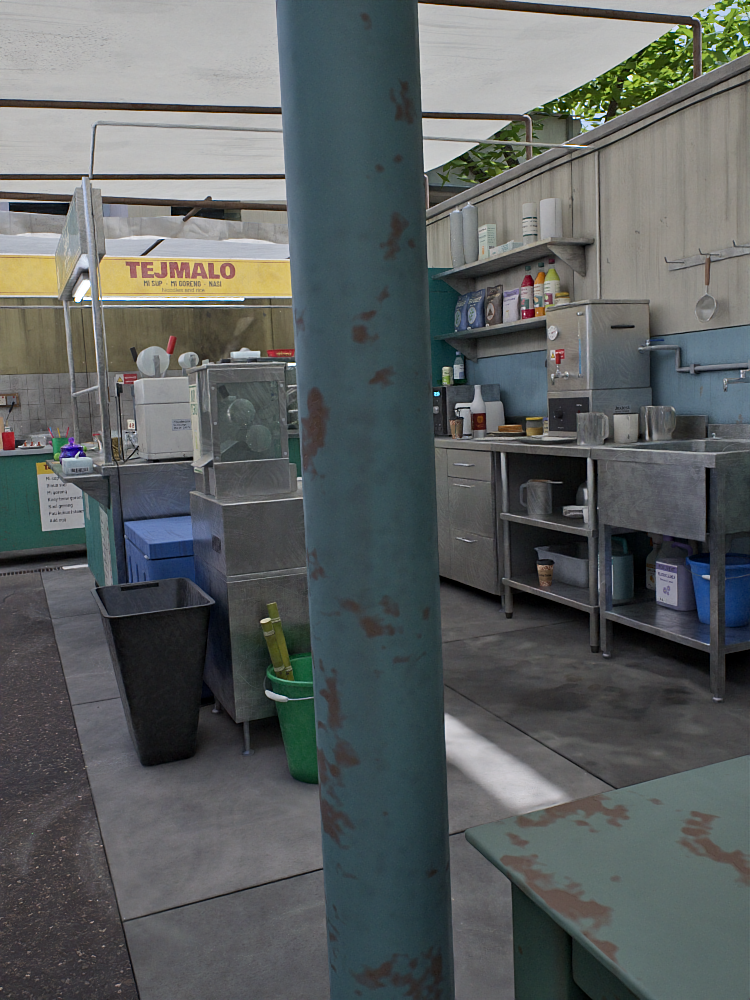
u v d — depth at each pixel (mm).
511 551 4292
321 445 291
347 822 304
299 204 286
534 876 253
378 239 279
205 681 3072
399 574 292
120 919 1900
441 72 3944
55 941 1805
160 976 1678
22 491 6243
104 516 4086
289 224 296
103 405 3683
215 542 2717
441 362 5529
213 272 6650
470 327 5193
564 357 3951
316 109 276
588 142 4277
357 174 276
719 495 2895
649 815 286
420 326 292
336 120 274
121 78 3653
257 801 2401
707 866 254
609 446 3464
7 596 5288
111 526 3840
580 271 4396
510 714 2960
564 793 2364
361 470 287
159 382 3805
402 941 305
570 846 269
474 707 3047
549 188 4628
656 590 3553
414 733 300
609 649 3526
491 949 1714
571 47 3804
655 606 3538
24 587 5548
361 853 303
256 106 4207
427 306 299
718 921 228
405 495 291
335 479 290
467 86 4176
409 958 307
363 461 286
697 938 221
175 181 5515
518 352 5039
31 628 4470
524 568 4330
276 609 2611
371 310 280
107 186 5481
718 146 3546
